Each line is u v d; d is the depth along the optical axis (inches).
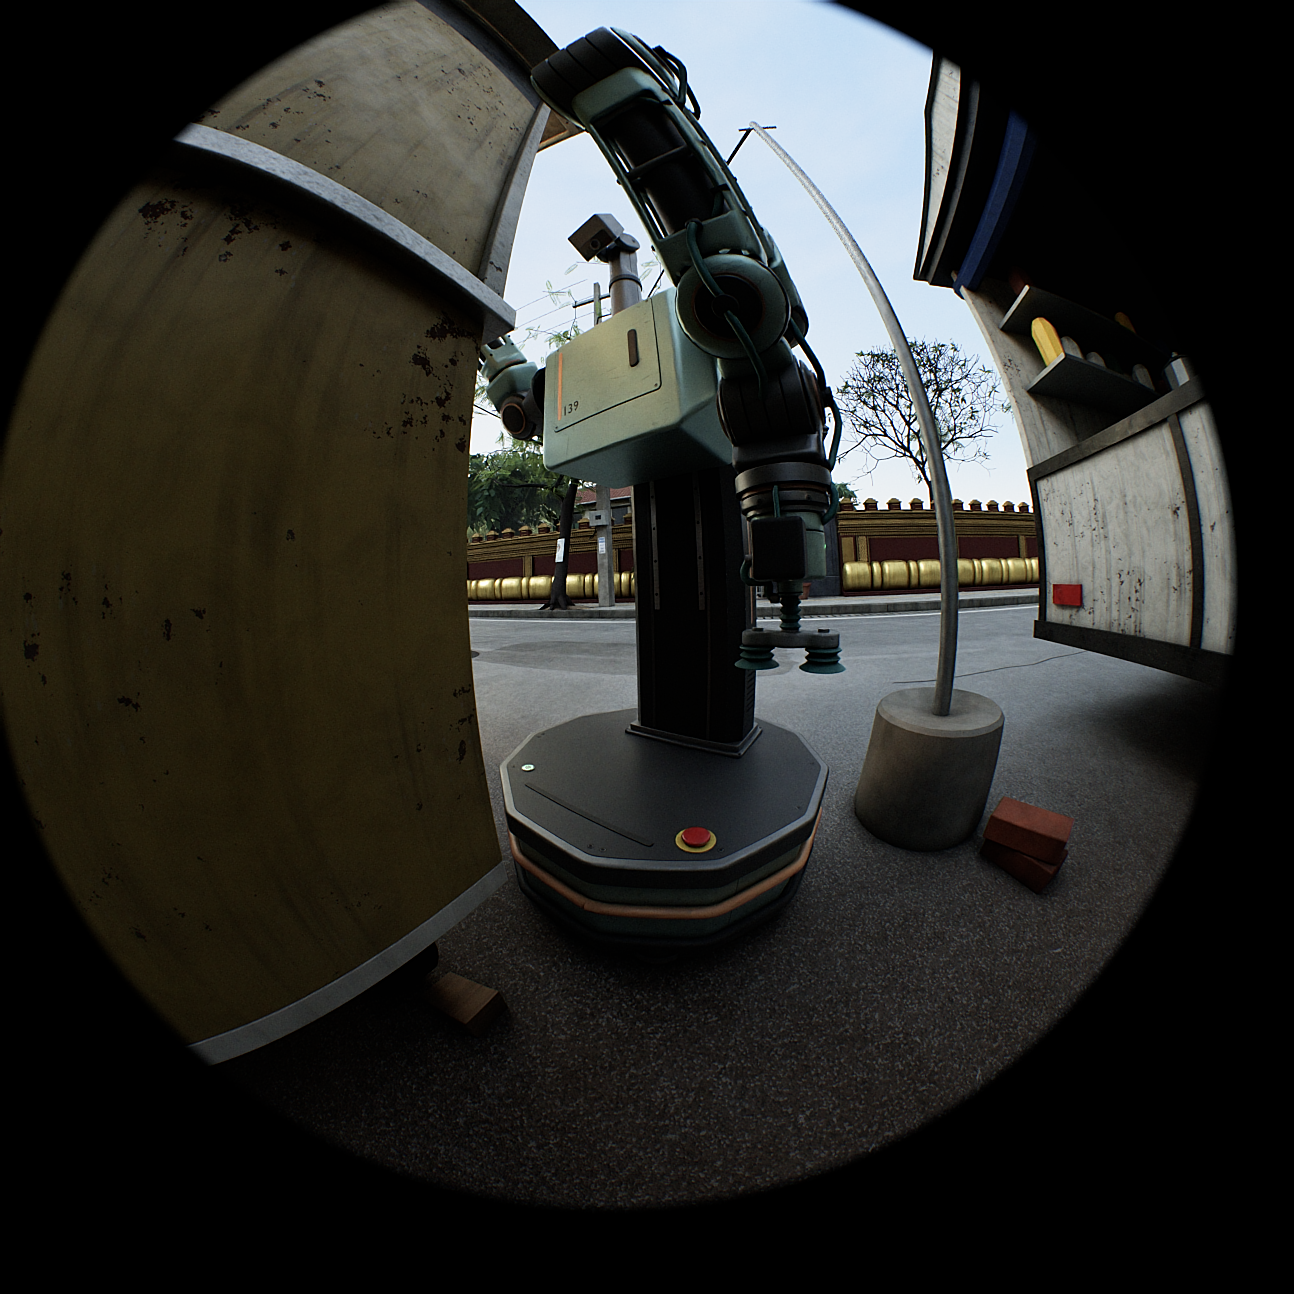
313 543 5.96
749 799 15.86
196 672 3.32
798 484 7.57
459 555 10.19
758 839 12.45
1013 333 21.68
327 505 6.24
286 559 5.36
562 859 12.94
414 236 6.03
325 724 5.89
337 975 3.40
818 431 7.60
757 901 12.68
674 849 12.65
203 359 2.71
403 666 8.14
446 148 5.91
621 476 22.97
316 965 3.10
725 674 21.91
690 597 23.50
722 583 22.01
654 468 21.42
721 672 22.09
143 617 2.34
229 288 2.52
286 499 5.27
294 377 4.90
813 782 16.20
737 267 5.43
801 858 13.37
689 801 16.48
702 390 15.06
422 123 4.15
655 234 5.89
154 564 2.59
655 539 25.03
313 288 4.51
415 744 8.16
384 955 4.97
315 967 3.04
